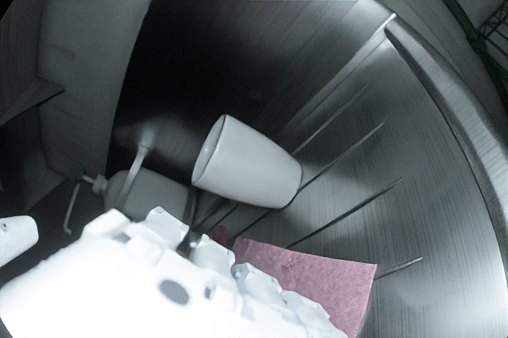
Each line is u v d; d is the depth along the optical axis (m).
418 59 0.170
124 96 0.466
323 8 0.323
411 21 0.331
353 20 0.295
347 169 0.227
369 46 0.254
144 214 0.529
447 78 0.138
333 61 0.302
